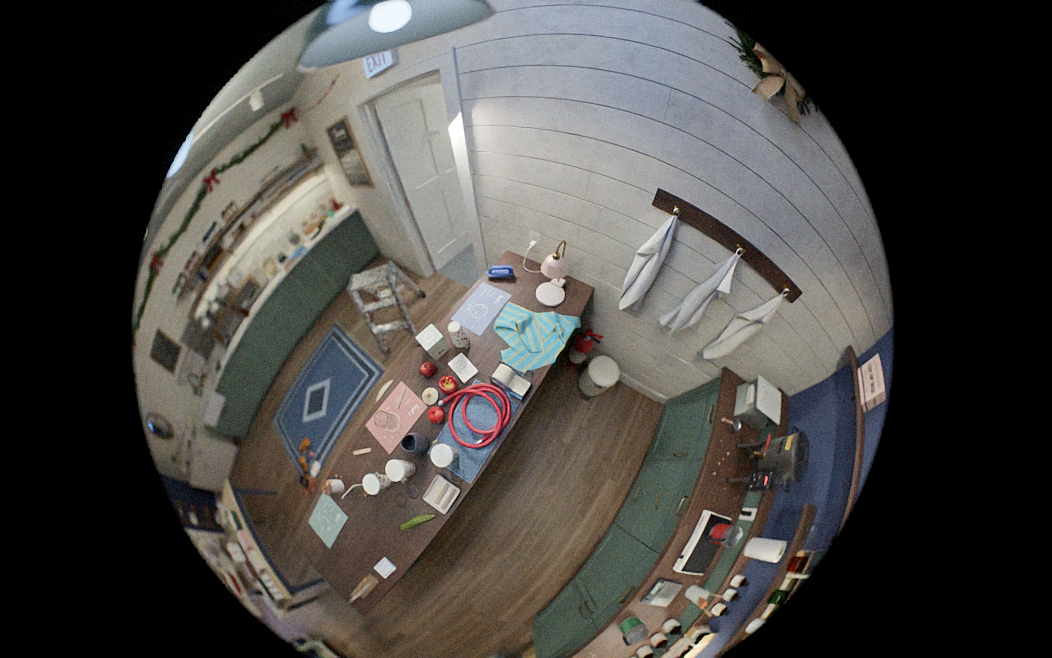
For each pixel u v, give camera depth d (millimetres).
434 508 718
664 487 992
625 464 1520
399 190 1580
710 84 172
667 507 838
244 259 1282
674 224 630
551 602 938
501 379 882
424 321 2254
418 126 1257
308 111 831
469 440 859
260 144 682
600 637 316
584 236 994
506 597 986
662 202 623
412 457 824
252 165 783
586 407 1780
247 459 1314
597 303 1318
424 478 781
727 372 944
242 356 1341
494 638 697
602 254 1016
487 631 751
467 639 671
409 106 1053
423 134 1342
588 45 265
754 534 346
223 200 653
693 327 968
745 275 578
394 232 2081
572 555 1176
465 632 729
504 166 888
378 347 2125
